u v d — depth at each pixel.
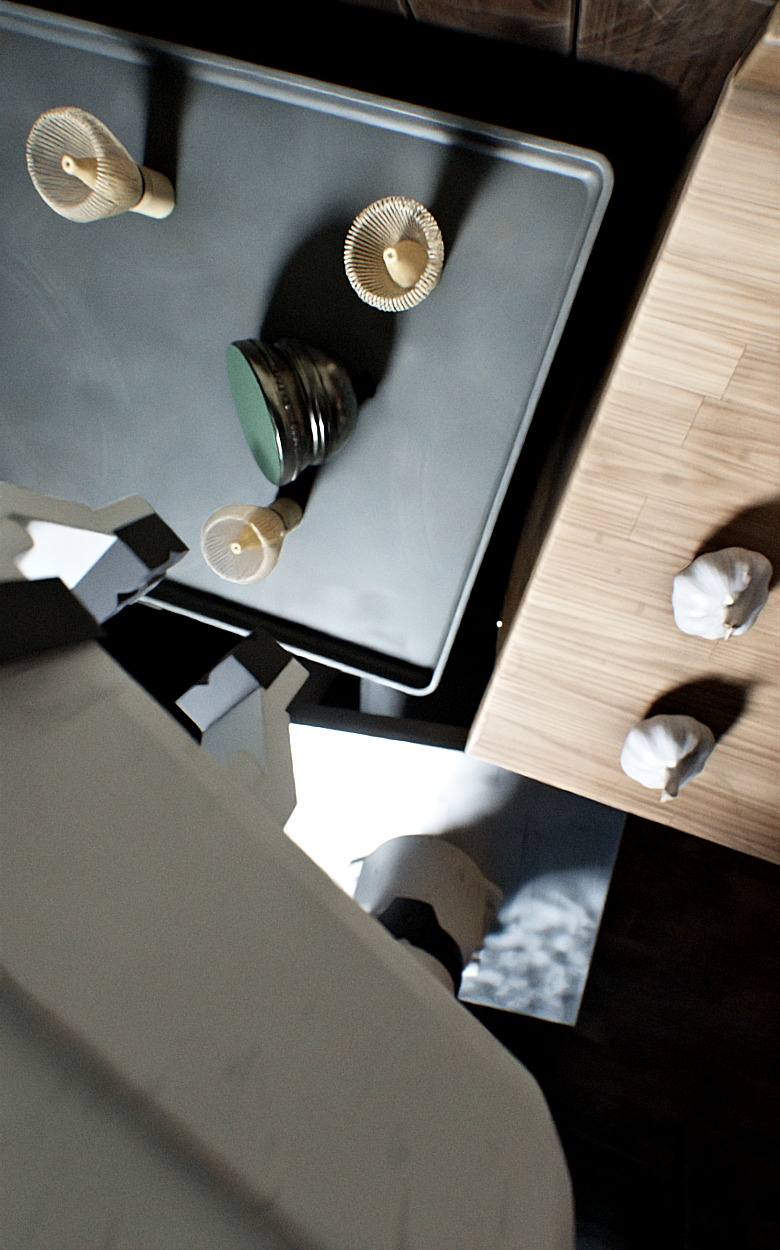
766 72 0.311
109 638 0.092
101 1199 0.056
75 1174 0.056
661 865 1.541
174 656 1.619
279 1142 0.067
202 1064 0.066
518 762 0.525
